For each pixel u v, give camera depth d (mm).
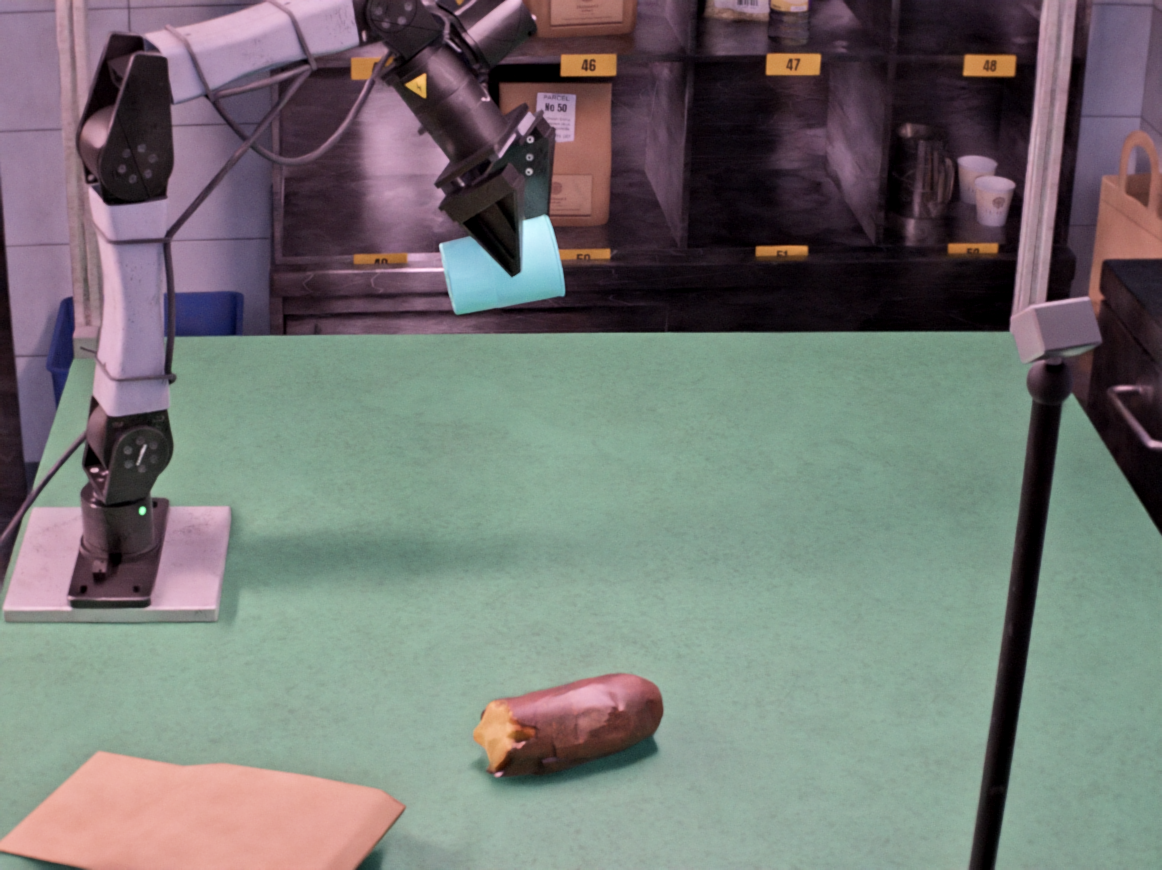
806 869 1614
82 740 1742
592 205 3407
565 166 3377
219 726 1768
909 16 3454
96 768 1700
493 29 1912
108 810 1640
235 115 3567
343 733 1764
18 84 3501
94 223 1863
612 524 2092
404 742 1755
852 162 3500
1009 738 1357
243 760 1726
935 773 1728
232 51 1809
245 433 2249
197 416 2282
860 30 3368
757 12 3382
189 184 3609
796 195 3574
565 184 3386
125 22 3478
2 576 3633
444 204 1918
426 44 1888
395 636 1901
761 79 3620
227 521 2049
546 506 2121
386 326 3370
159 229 1842
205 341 2455
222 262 3674
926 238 3414
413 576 1995
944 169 3467
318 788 1618
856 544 2065
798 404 2339
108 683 1820
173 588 1934
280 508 2106
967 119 3688
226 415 2286
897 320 3434
